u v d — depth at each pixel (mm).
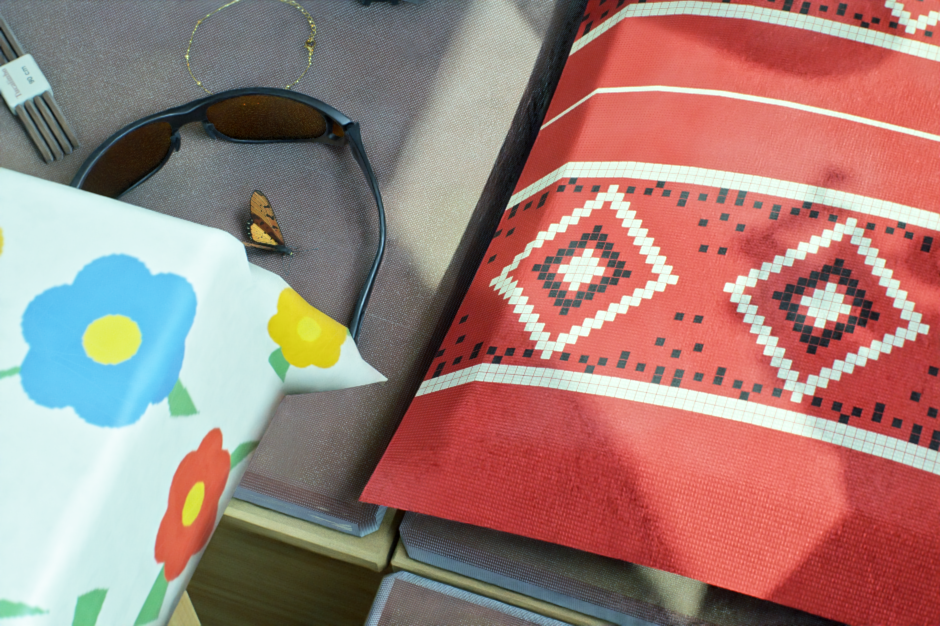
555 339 756
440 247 884
